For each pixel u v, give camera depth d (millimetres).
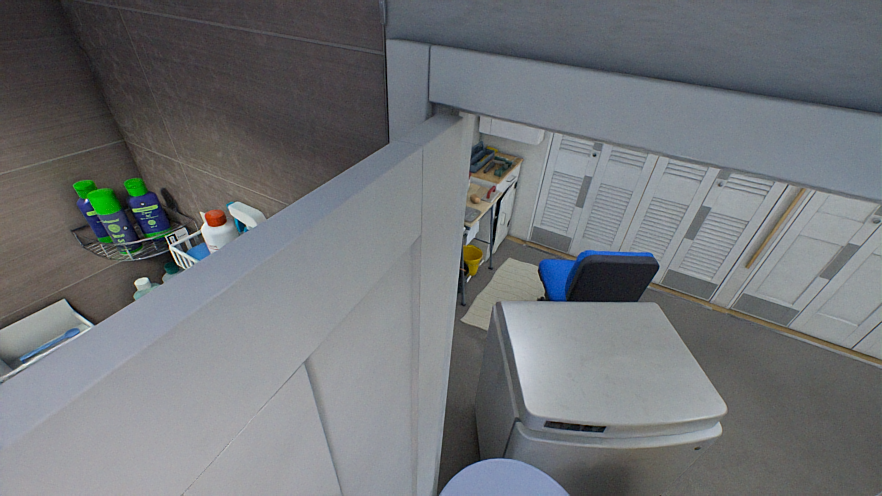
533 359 1428
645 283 2052
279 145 694
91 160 949
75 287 1011
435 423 906
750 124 336
